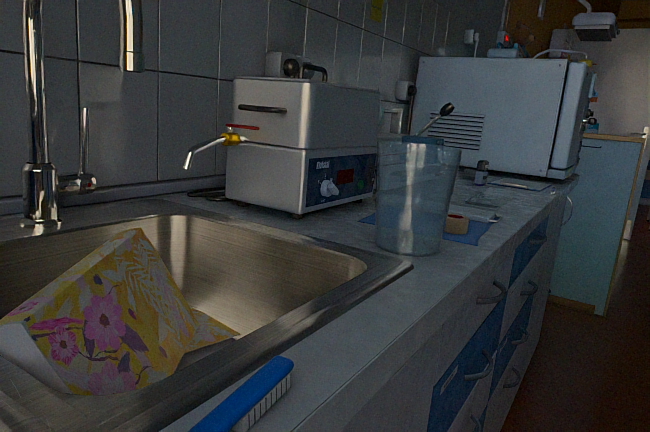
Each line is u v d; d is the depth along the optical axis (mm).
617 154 2627
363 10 1419
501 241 765
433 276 570
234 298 727
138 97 831
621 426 1750
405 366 536
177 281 773
